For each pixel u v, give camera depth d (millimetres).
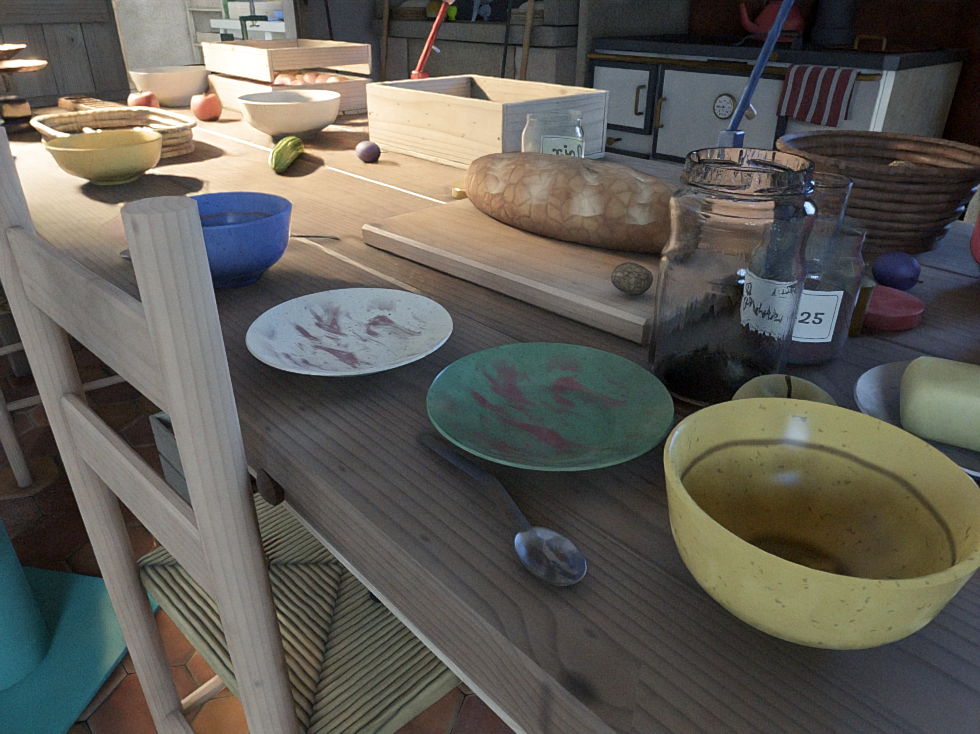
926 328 605
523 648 308
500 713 458
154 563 783
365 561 398
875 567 326
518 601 332
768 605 269
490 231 766
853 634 263
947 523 302
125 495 592
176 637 1248
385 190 1022
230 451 408
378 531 376
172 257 347
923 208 744
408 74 3748
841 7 2577
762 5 2989
